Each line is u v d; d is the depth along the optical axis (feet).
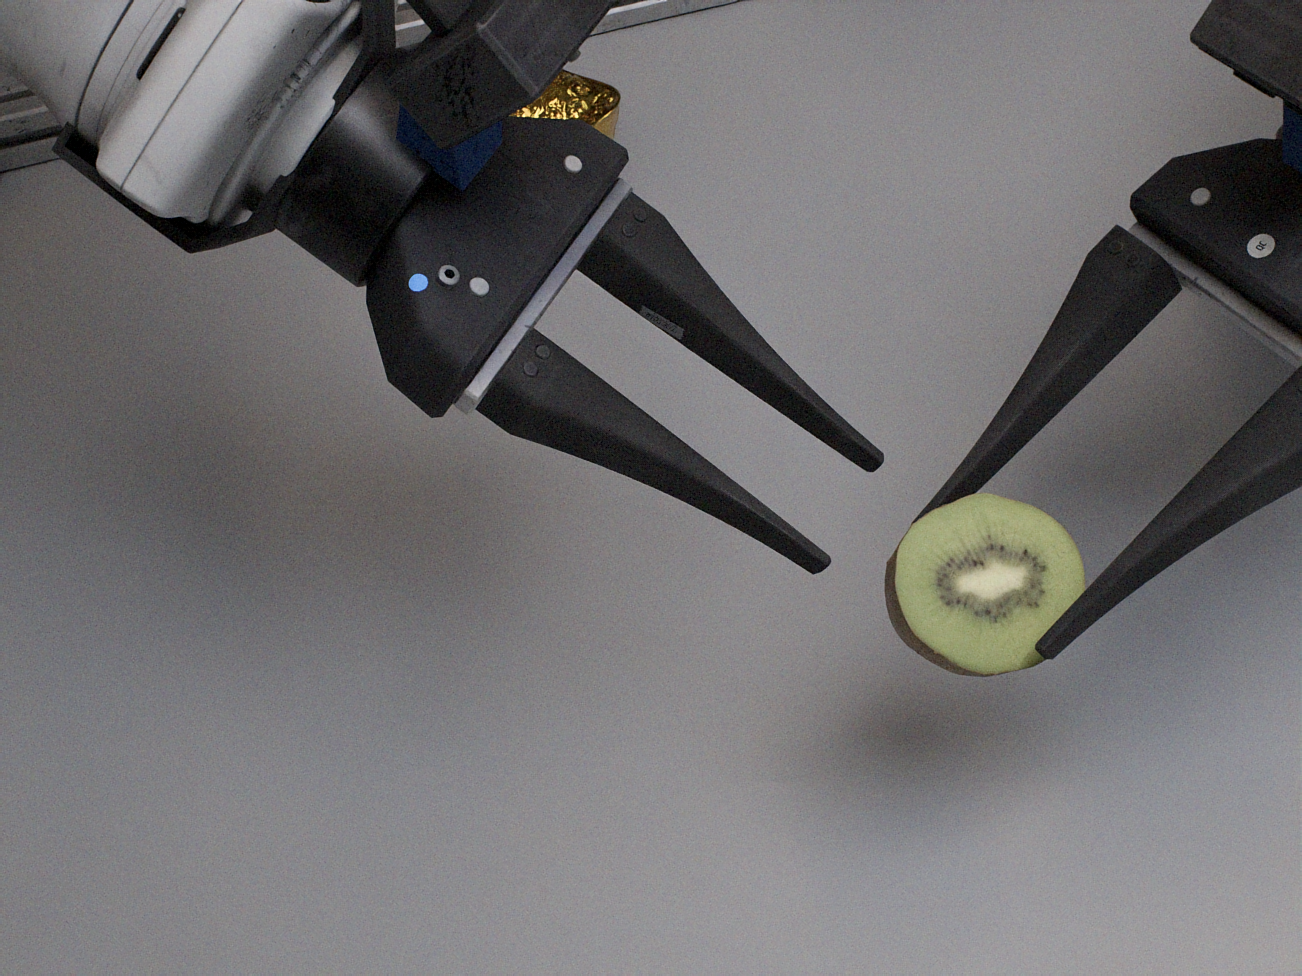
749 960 1.915
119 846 2.080
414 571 2.264
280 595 2.265
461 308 1.612
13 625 2.283
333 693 2.171
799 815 2.008
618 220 1.757
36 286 2.643
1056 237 2.477
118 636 2.255
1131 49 2.683
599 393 1.667
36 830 2.104
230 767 2.126
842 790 2.020
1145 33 2.700
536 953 1.947
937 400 2.333
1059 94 2.643
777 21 2.809
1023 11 2.760
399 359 1.639
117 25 1.560
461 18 1.496
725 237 2.547
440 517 2.310
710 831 2.009
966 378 2.349
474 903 1.989
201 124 1.428
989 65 2.697
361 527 2.314
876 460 1.797
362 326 2.523
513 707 2.131
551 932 1.959
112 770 2.141
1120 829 1.956
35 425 2.481
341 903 2.007
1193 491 1.654
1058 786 1.994
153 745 2.155
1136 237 1.781
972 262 2.467
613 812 2.036
